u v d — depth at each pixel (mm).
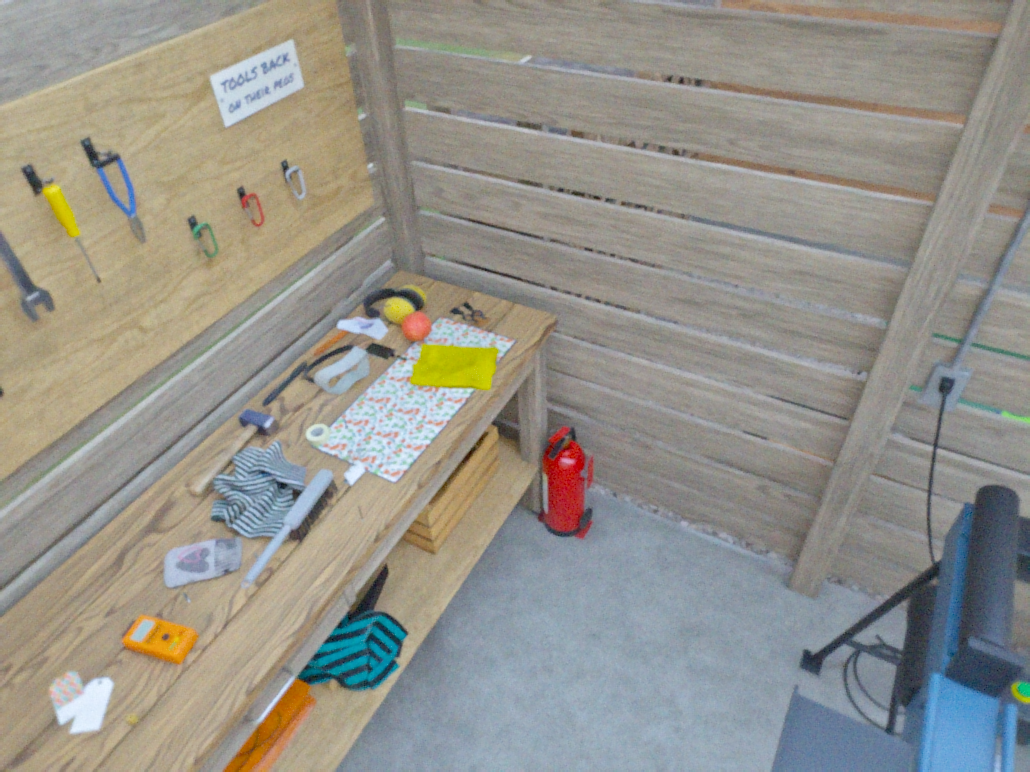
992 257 1514
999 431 1744
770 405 2040
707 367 2070
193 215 1601
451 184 2128
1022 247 1474
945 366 1710
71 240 1379
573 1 1622
